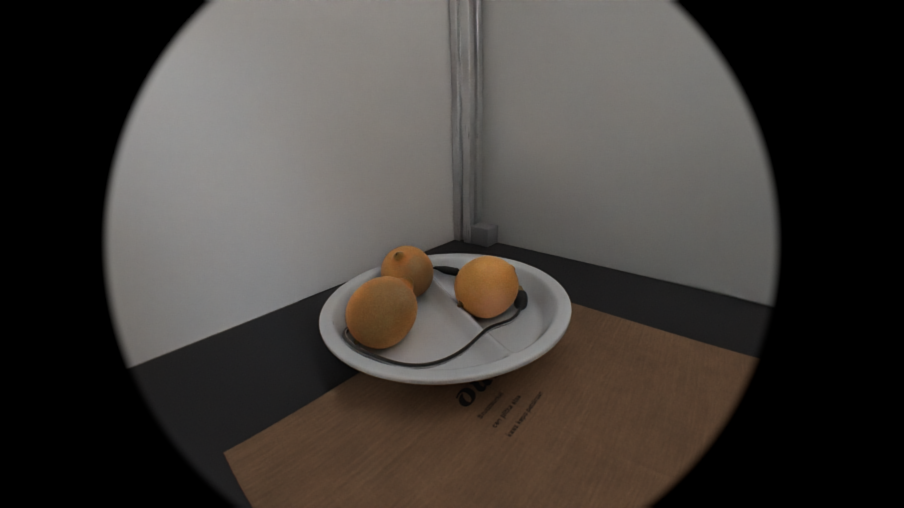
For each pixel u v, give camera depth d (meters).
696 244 0.353
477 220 0.571
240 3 0.248
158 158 0.234
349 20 0.341
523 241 0.531
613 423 0.187
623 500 0.135
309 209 0.360
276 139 0.313
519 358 0.204
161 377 0.231
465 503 0.145
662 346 0.257
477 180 0.545
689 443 0.160
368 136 0.400
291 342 0.291
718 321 0.290
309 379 0.243
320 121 0.346
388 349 0.263
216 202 0.281
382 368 0.204
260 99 0.291
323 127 0.351
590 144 0.413
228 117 0.272
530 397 0.216
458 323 0.286
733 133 0.292
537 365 0.248
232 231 0.299
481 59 0.483
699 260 0.355
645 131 0.361
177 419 0.190
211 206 0.279
